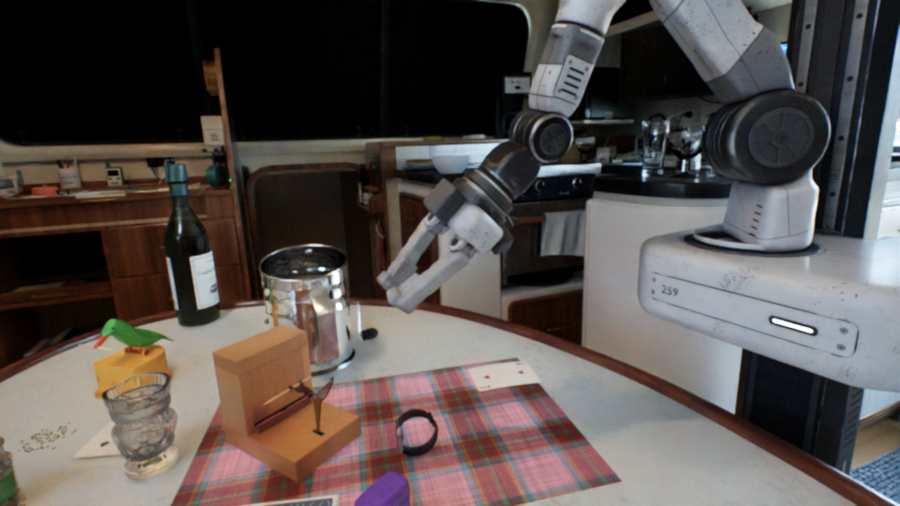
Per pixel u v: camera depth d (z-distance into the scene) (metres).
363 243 2.766
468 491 0.421
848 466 0.562
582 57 0.441
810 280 0.349
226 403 0.486
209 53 1.979
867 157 0.471
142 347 0.652
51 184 1.930
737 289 0.391
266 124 2.201
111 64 1.868
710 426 0.507
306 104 2.228
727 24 0.402
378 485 0.357
